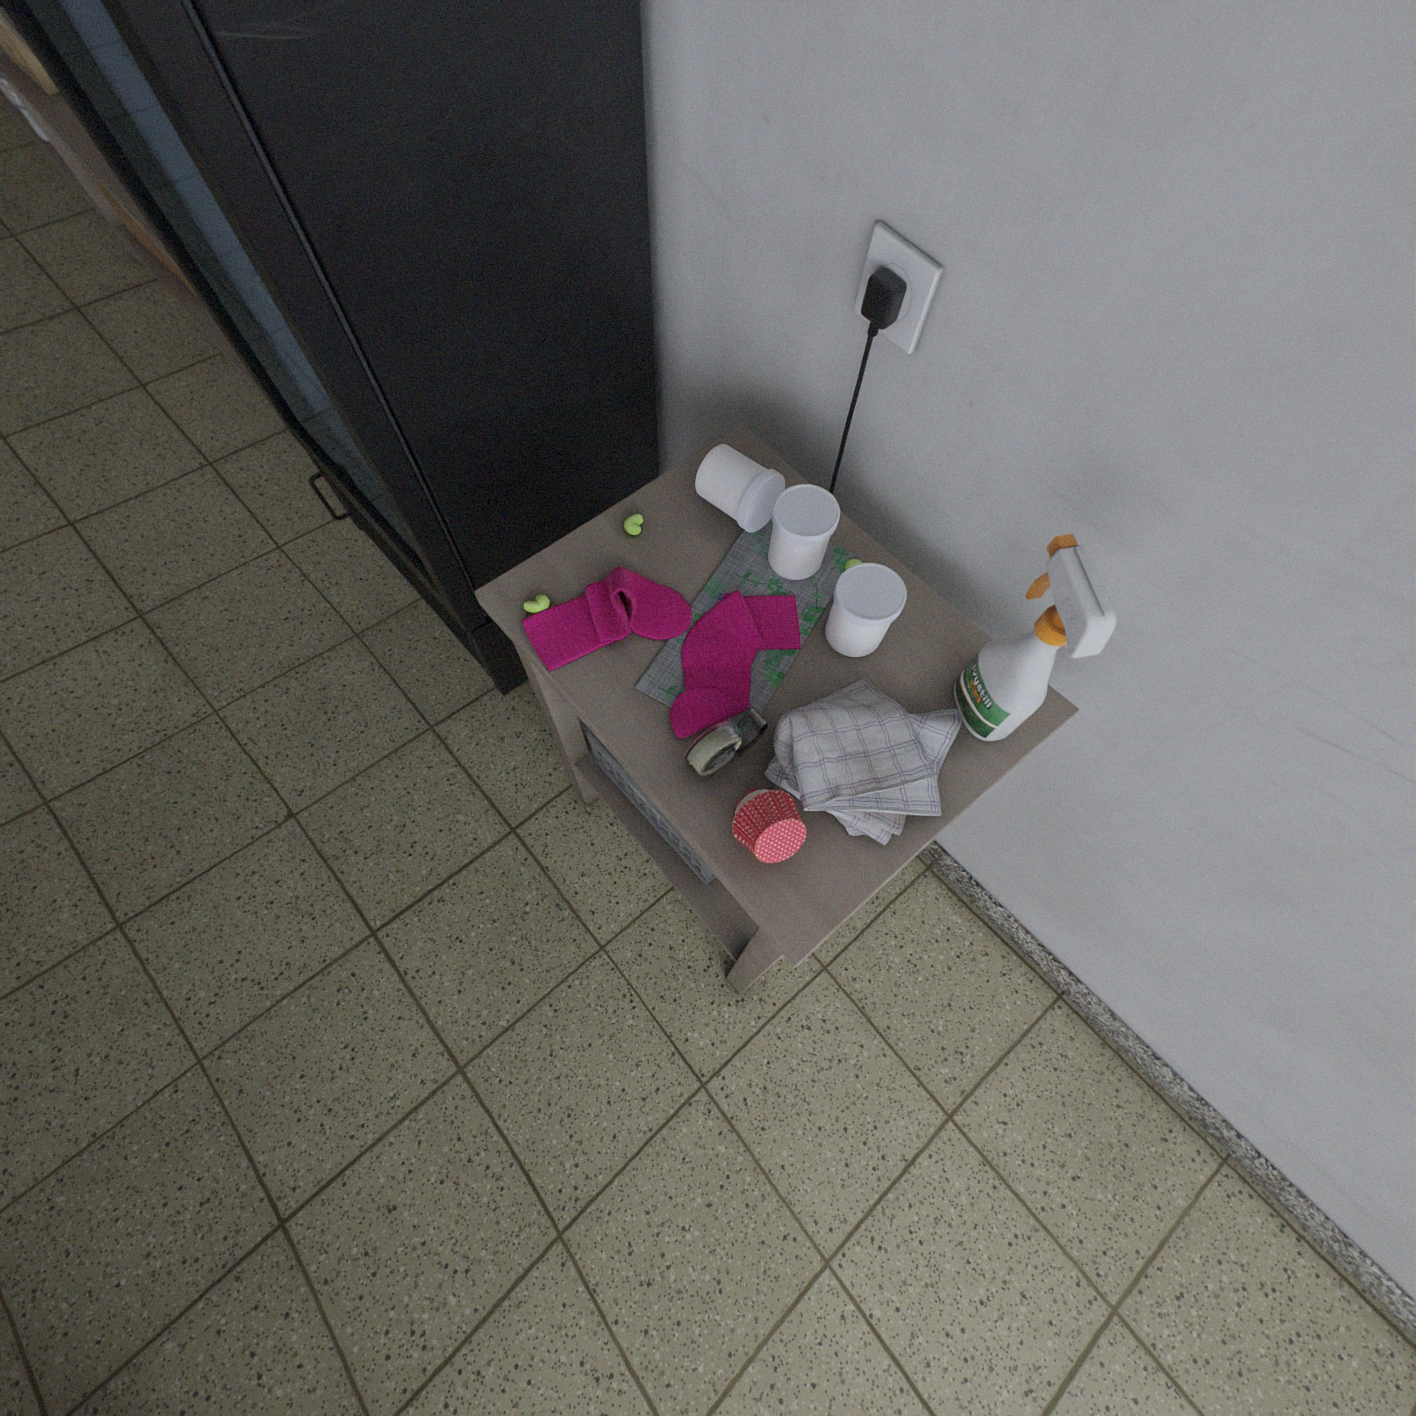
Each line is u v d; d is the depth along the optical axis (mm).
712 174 877
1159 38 523
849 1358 1183
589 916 1426
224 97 643
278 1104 1298
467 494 1082
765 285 905
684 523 906
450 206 800
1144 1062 1332
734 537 899
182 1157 1270
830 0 671
